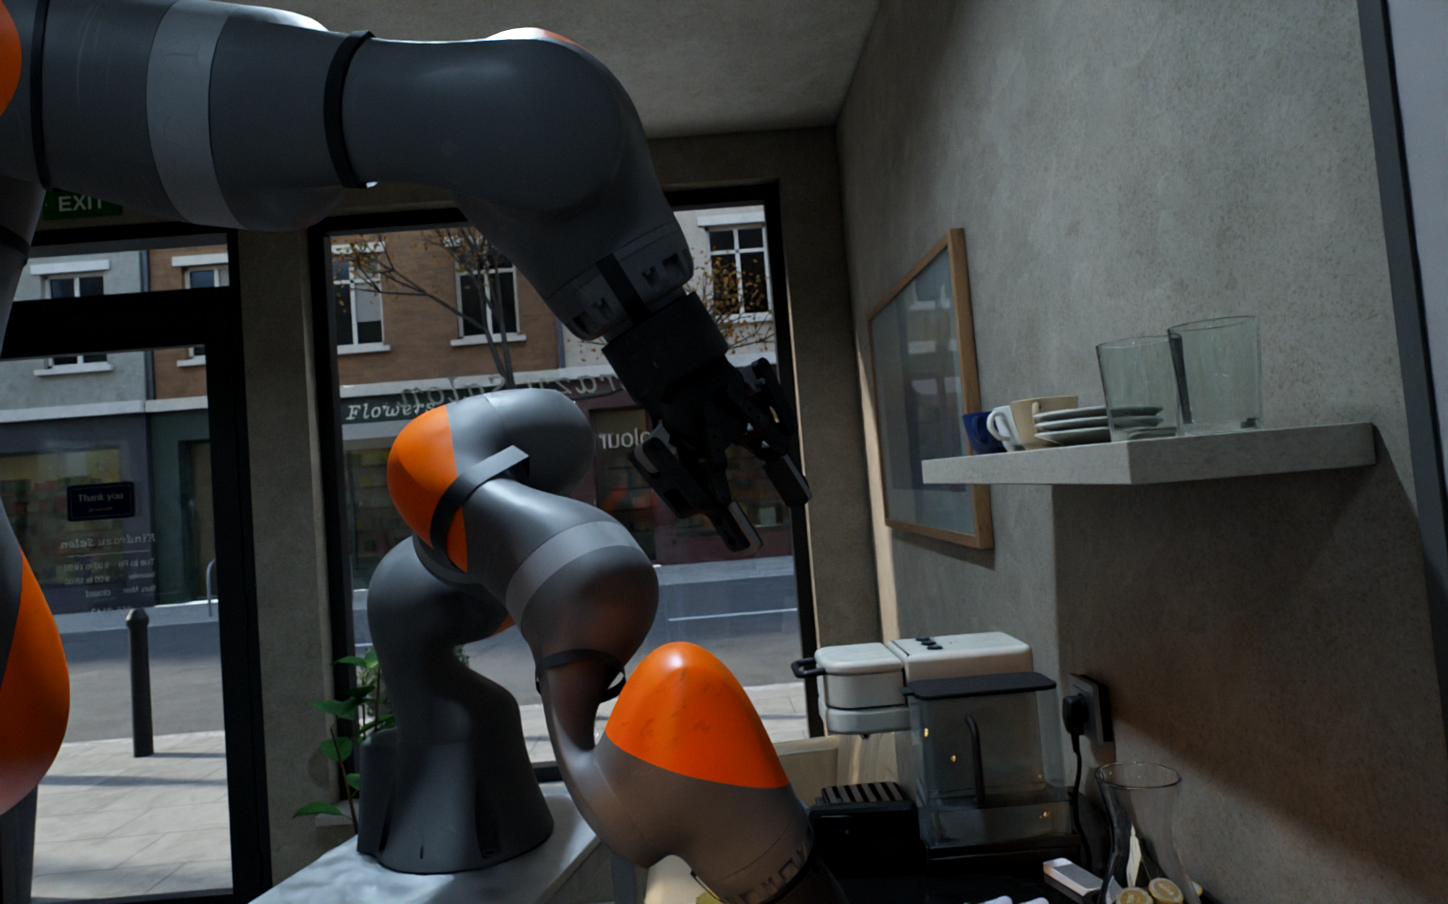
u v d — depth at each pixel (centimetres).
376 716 267.2
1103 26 116.5
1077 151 126.8
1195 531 104.0
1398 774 75.6
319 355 317.0
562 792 297.8
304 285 312.6
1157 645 114.9
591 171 53.5
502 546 85.6
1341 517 80.0
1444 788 70.9
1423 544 70.6
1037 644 157.6
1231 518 96.7
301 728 301.4
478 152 51.6
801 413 310.4
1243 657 96.5
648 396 60.6
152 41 52.4
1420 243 69.2
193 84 52.4
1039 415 101.5
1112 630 127.5
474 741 125.6
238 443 307.9
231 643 304.5
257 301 309.2
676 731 70.9
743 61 262.1
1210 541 101.0
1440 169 66.9
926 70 198.1
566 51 52.9
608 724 75.5
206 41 52.9
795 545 316.3
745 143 315.4
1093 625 133.8
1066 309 134.6
